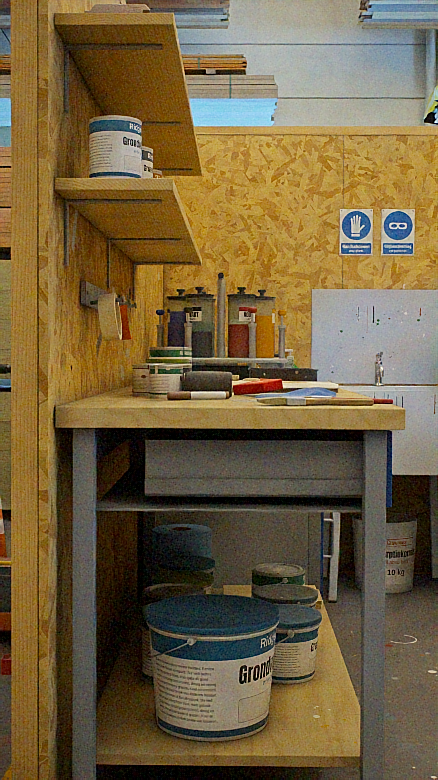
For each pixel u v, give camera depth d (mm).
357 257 4452
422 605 3900
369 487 1828
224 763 1890
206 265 4464
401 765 2374
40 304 1749
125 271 2956
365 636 1836
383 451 1826
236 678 1945
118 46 1891
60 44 1854
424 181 4438
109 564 2617
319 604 2989
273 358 3657
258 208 4453
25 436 1757
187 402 1972
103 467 2488
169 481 1899
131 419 1801
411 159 4436
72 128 1994
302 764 1888
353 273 4455
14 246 1748
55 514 1829
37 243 1747
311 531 3237
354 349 4461
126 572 3027
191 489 1899
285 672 2292
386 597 4027
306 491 1895
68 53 1908
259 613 2042
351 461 1900
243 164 4448
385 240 4444
